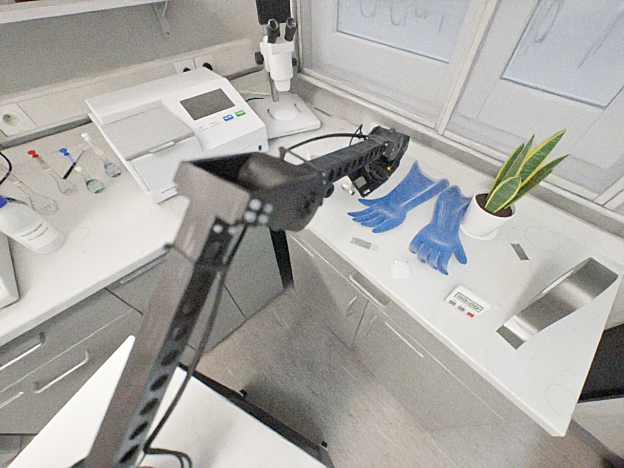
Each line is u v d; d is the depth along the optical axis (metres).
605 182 0.565
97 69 0.945
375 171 0.653
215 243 0.217
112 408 0.231
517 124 0.626
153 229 0.741
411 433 1.156
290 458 0.400
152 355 0.218
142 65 0.997
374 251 0.694
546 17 0.500
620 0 0.430
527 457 1.106
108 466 0.228
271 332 1.436
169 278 0.216
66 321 0.670
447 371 0.683
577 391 0.490
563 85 0.533
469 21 0.598
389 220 0.729
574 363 0.520
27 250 0.693
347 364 1.334
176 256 0.211
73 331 0.701
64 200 0.816
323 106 1.227
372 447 1.126
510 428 1.168
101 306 0.716
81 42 0.881
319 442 1.136
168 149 0.721
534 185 0.604
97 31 0.891
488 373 0.511
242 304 1.251
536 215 0.754
